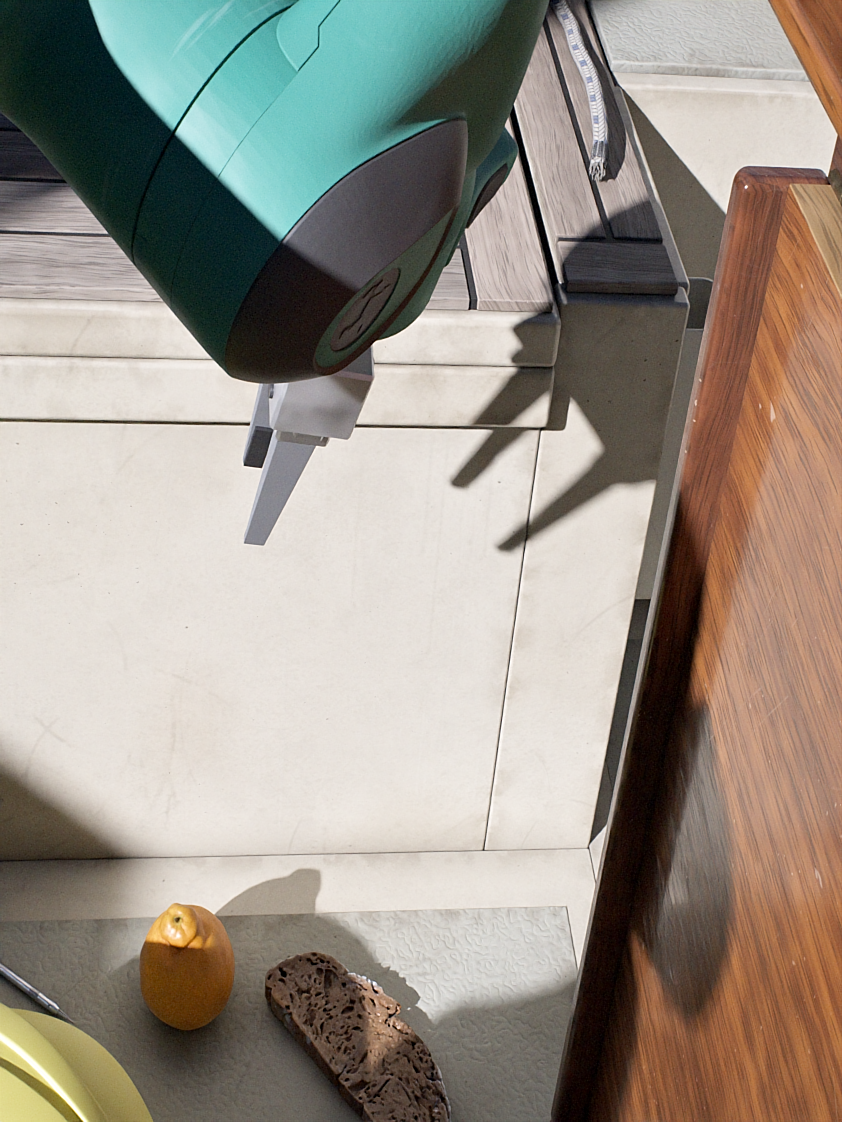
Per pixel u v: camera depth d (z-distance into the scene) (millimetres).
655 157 1186
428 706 1126
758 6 1252
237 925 1146
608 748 1298
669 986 753
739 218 603
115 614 1048
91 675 1076
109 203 502
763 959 622
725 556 670
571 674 1124
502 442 1004
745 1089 644
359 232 486
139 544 1018
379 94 486
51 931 1127
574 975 1145
